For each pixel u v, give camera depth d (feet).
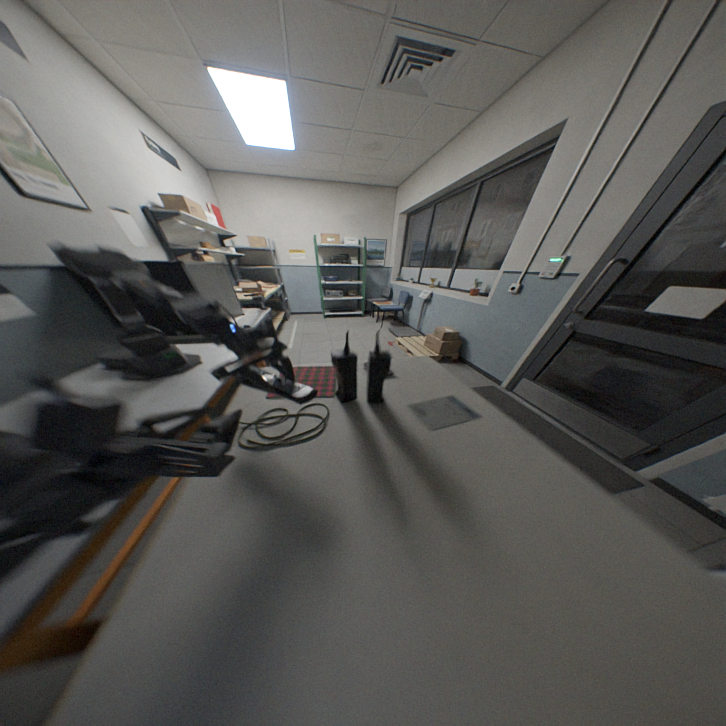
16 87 3.367
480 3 3.550
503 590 0.771
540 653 0.646
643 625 0.701
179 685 0.588
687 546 2.901
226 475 1.170
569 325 4.601
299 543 0.891
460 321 8.201
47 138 3.696
